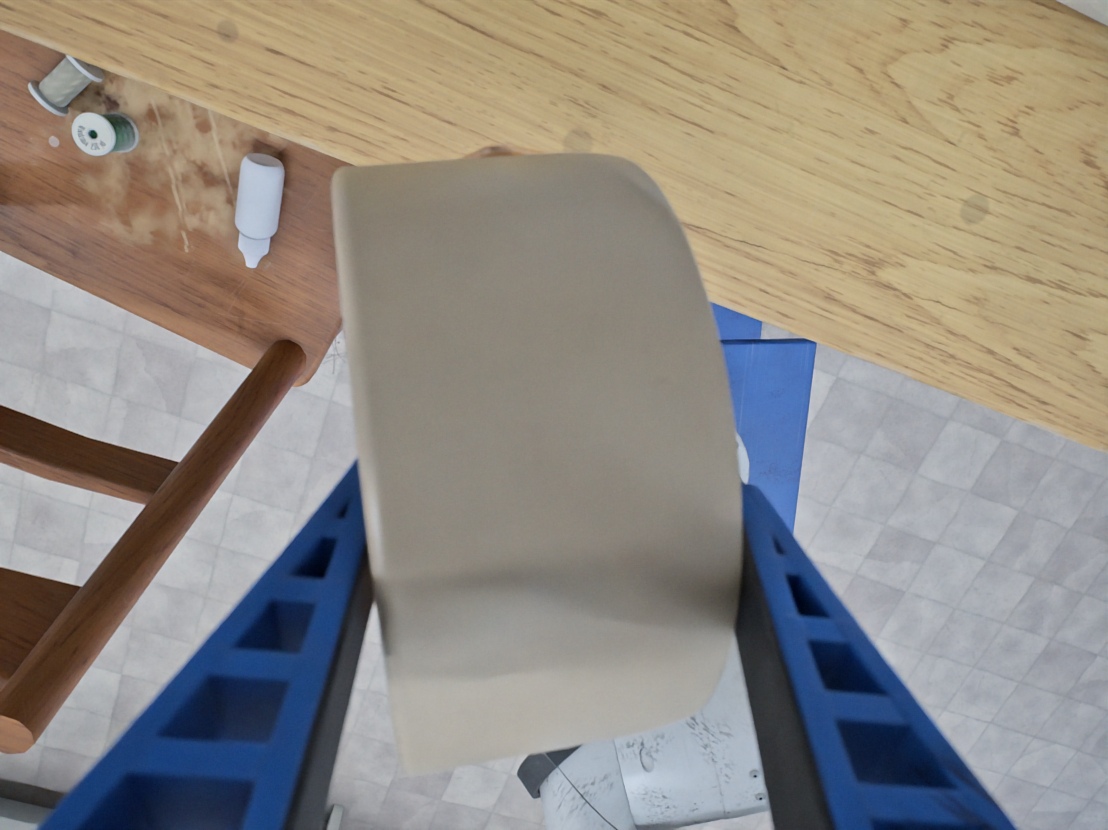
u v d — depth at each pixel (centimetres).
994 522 132.0
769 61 35.5
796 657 8.9
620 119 36.1
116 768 7.0
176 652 134.9
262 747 7.3
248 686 8.0
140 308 67.9
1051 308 40.4
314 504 125.5
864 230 38.5
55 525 125.0
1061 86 36.4
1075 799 156.7
